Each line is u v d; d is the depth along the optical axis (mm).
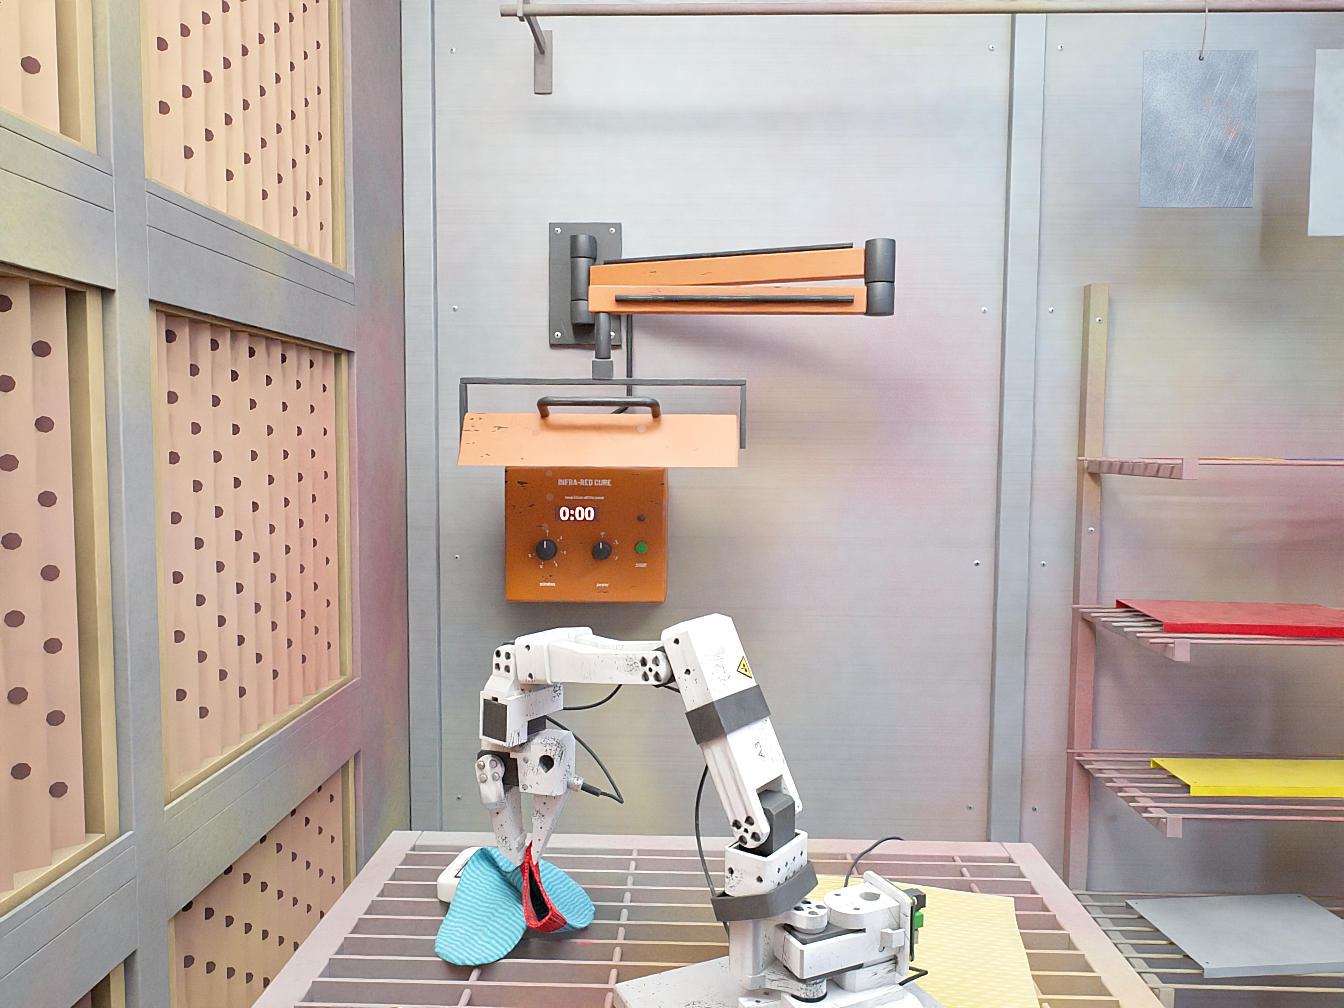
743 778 590
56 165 743
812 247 1416
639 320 1605
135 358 848
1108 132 1562
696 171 1586
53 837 793
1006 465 1584
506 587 1552
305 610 1269
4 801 717
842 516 1618
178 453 961
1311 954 1376
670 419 1375
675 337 1605
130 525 842
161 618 910
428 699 1641
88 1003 815
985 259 1581
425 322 1596
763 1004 598
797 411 1608
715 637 627
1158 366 1585
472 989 673
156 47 900
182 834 931
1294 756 1570
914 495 1612
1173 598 1611
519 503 1541
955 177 1574
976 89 1563
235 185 1068
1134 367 1586
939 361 1595
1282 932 1437
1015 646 1604
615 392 1615
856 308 1377
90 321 801
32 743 753
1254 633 1324
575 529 1541
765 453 1614
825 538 1621
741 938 600
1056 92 1560
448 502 1636
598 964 700
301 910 1256
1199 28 1546
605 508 1537
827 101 1572
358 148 1382
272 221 1154
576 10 1381
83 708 820
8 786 718
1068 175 1568
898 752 1643
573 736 737
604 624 1643
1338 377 1578
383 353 1497
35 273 735
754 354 1603
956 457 1605
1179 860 1641
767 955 608
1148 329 1581
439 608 1645
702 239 1593
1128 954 1401
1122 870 1645
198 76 981
